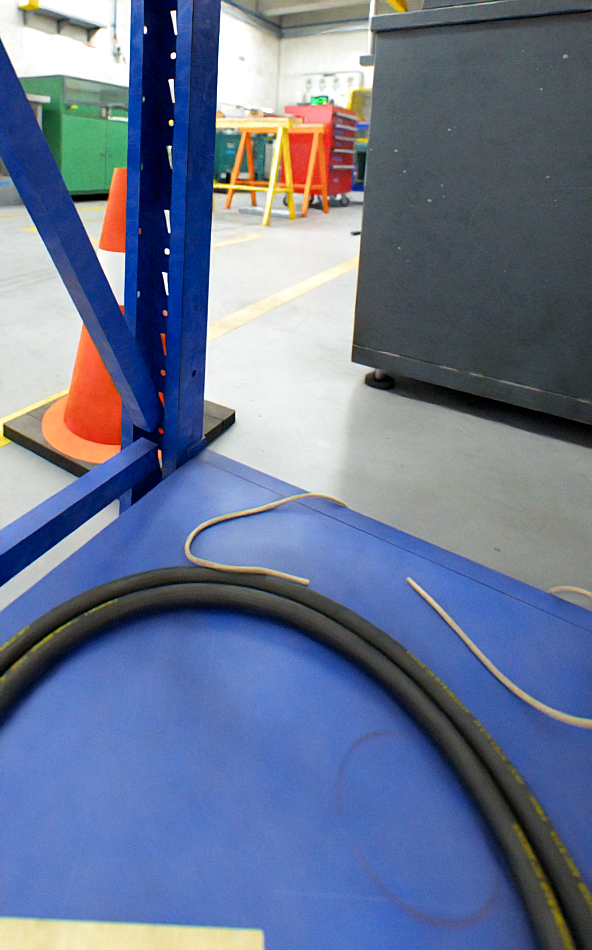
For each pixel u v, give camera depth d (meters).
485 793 0.265
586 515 0.707
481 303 0.933
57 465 0.770
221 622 0.371
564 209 0.853
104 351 0.502
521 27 0.867
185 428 0.560
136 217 0.557
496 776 0.275
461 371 0.961
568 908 0.227
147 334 0.618
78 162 4.392
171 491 0.512
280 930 0.225
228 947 0.219
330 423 0.926
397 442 0.872
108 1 5.374
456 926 0.228
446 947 0.222
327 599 0.377
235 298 1.706
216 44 0.535
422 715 0.303
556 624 0.380
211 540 0.449
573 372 0.863
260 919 0.228
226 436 0.870
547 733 0.307
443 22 0.924
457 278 0.952
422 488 0.751
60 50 4.925
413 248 0.992
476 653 0.352
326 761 0.288
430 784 0.279
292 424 0.917
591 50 0.817
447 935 0.225
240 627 0.368
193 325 0.553
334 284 1.946
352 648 0.343
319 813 0.265
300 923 0.227
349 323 1.492
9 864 0.242
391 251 1.016
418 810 0.268
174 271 0.533
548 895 0.229
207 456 0.574
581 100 0.829
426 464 0.811
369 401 1.015
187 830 0.257
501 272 0.911
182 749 0.291
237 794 0.272
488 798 0.263
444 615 0.380
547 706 0.309
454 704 0.307
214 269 2.121
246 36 7.736
